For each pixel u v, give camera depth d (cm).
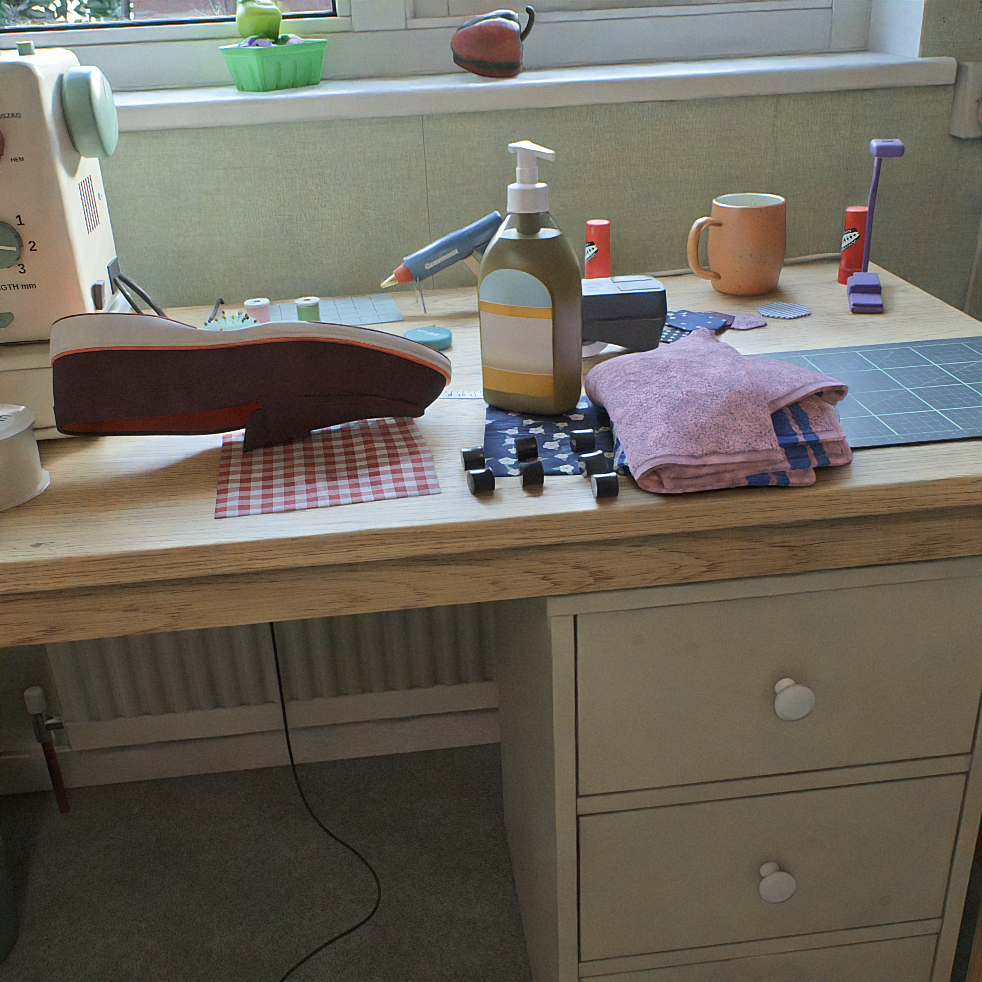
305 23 138.4
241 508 75.4
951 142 138.2
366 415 85.1
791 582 83.7
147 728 149.4
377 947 133.6
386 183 132.6
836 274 124.5
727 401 74.8
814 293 117.8
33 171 80.8
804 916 99.9
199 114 124.2
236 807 157.5
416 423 88.5
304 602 77.6
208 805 158.1
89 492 79.1
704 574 80.3
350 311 118.5
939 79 131.8
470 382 96.9
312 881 143.9
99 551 70.7
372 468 80.5
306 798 158.6
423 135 130.8
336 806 156.7
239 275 135.2
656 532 74.3
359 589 77.6
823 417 76.9
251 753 163.6
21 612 75.4
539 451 82.2
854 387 90.9
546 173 134.2
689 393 75.5
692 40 143.9
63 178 82.4
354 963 131.6
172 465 82.9
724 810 93.5
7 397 85.6
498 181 134.0
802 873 97.6
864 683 89.4
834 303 114.1
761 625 85.8
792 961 102.2
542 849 104.0
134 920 139.2
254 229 133.1
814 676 88.5
